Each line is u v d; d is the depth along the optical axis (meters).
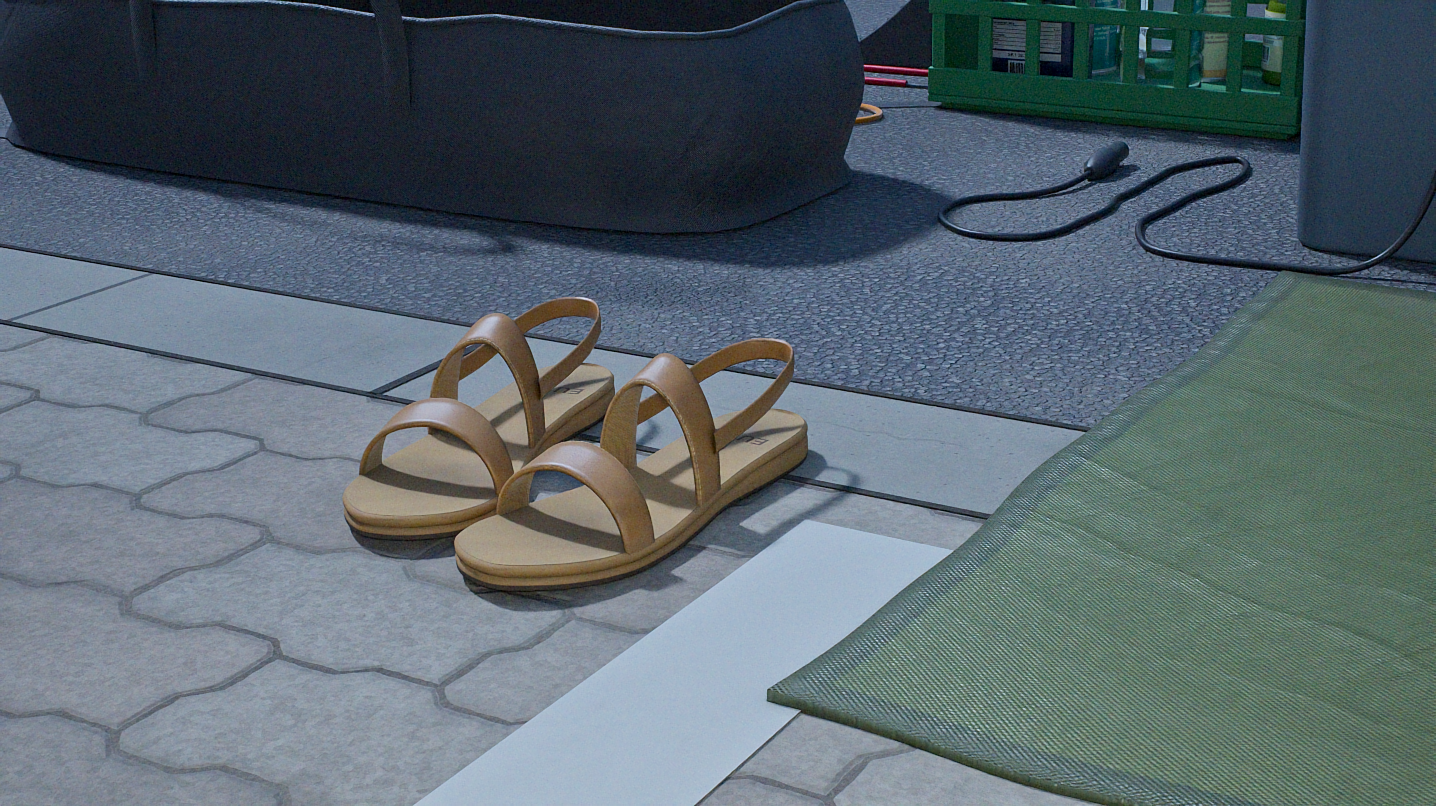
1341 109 1.481
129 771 0.822
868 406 1.222
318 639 0.934
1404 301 1.384
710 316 1.410
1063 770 0.793
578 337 1.371
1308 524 1.025
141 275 1.553
